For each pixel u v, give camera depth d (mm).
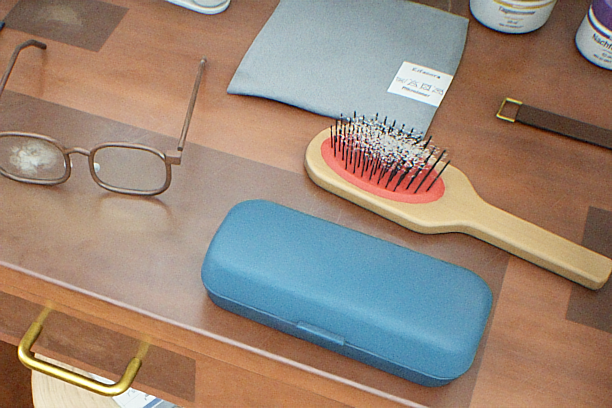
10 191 498
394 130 475
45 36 578
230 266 407
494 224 462
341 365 426
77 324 504
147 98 540
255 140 517
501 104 527
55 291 467
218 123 526
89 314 486
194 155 511
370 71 546
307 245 410
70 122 529
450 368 389
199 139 519
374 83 540
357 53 557
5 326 553
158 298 452
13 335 560
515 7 548
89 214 486
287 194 492
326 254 407
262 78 542
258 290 408
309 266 403
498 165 501
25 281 472
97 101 540
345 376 422
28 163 485
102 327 494
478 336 384
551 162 502
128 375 504
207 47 568
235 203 489
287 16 580
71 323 507
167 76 552
